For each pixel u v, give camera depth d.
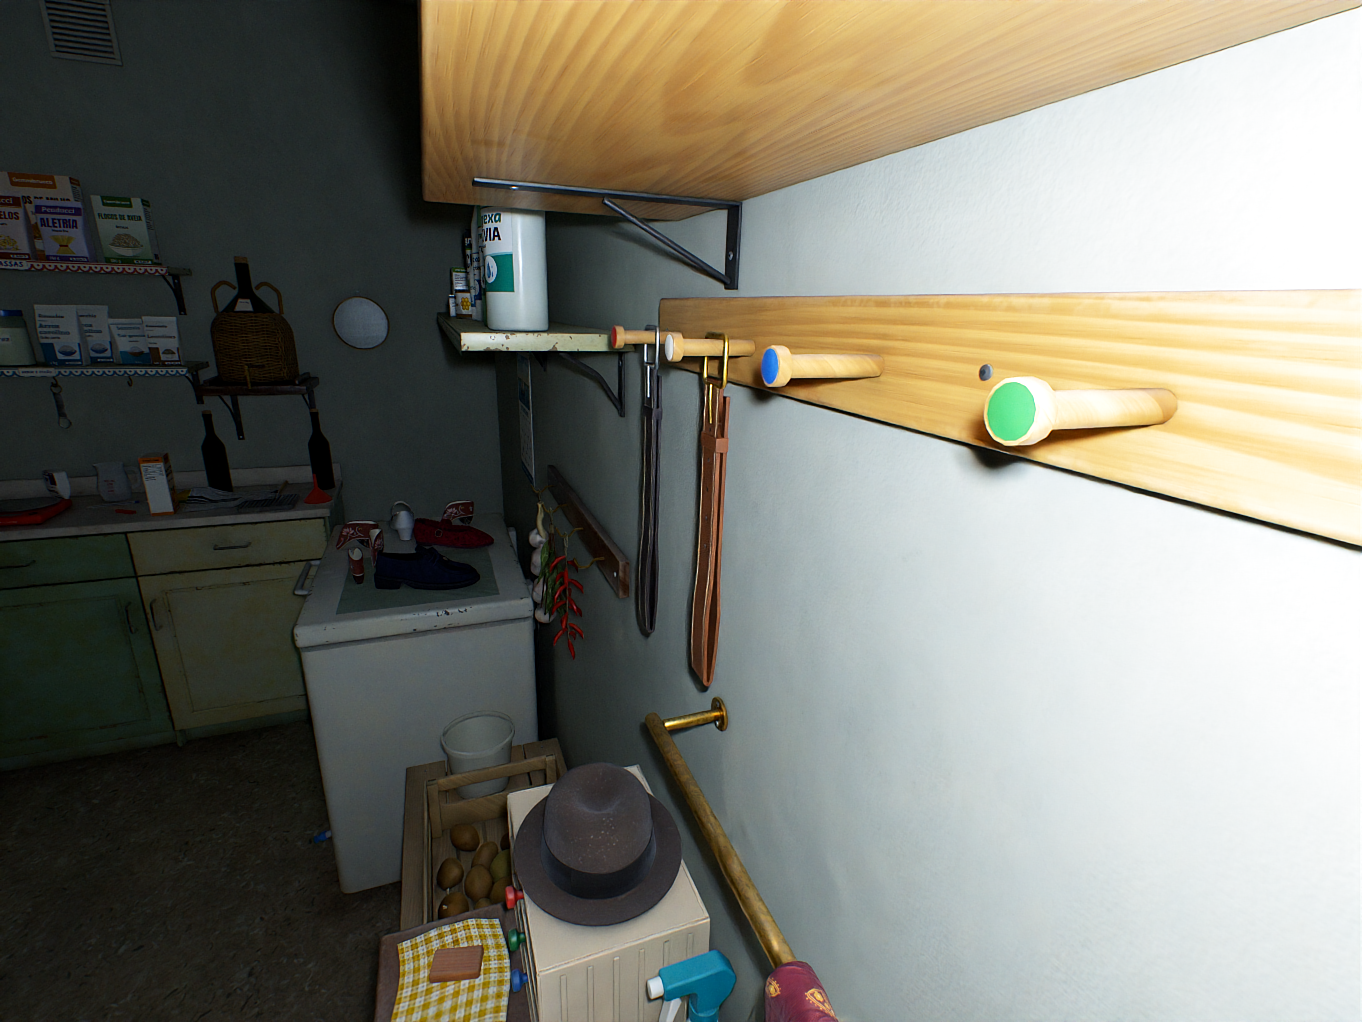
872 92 0.267
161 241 2.241
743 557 0.605
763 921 0.444
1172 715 0.252
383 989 0.777
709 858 0.760
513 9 0.201
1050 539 0.297
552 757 1.481
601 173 0.445
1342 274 0.195
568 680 1.619
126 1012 1.493
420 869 1.358
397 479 2.745
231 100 2.197
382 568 1.721
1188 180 0.232
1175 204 0.236
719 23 0.206
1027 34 0.208
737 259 0.557
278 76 2.222
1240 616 0.228
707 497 0.536
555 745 1.751
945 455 0.354
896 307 0.352
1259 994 0.232
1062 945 0.309
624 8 0.198
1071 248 0.275
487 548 2.039
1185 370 0.220
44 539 2.030
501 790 1.578
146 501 2.295
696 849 0.801
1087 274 0.270
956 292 0.337
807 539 0.496
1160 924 0.263
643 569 0.716
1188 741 0.247
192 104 2.165
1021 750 0.322
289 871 1.872
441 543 2.033
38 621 2.086
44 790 2.149
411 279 2.544
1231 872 0.237
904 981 0.427
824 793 0.503
